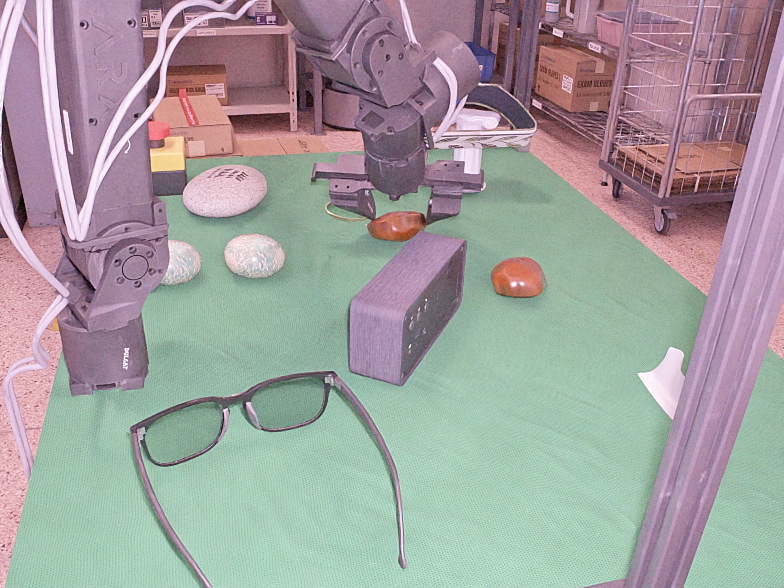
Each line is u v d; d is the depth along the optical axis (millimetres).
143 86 469
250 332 638
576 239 829
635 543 444
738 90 3318
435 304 616
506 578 419
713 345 296
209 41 4113
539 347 632
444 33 651
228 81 4248
